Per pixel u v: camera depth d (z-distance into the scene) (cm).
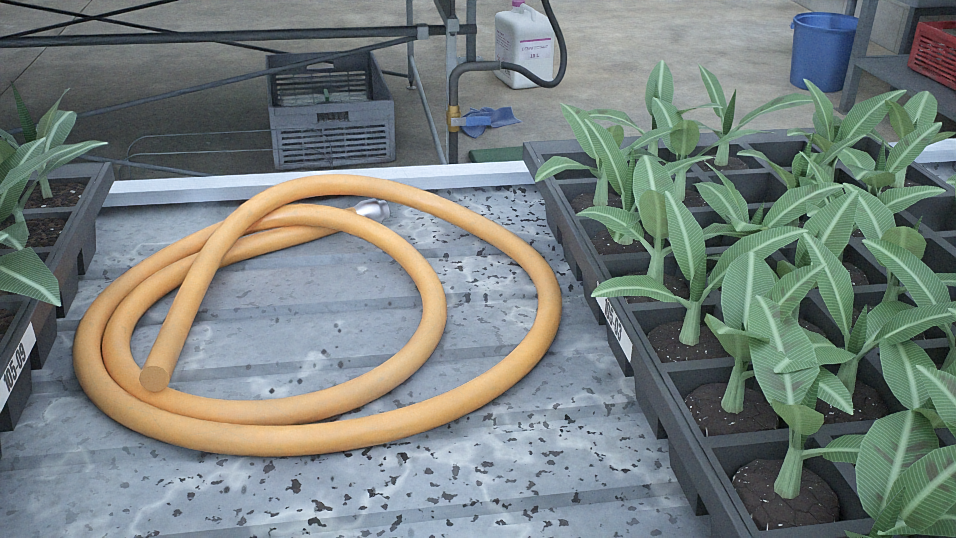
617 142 61.8
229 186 74.2
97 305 59.3
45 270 44.0
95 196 64.7
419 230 73.1
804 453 38.2
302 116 280.9
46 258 57.0
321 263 69.3
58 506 45.7
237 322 60.8
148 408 49.9
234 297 63.6
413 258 64.9
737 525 37.1
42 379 55.0
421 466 48.6
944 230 67.0
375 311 63.5
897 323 43.4
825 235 48.9
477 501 46.3
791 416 36.4
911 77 312.7
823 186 54.1
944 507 31.1
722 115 70.8
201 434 48.4
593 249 58.0
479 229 70.3
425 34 225.0
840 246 48.0
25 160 54.6
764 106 69.8
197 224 73.5
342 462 48.8
